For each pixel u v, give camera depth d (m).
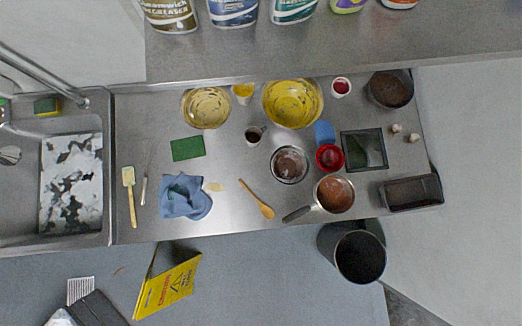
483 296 0.926
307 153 1.106
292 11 0.499
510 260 0.814
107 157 1.093
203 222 1.054
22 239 1.154
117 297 1.834
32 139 1.276
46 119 1.138
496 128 0.817
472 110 0.895
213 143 1.111
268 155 1.104
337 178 1.065
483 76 0.842
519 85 0.737
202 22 0.541
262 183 1.083
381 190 1.047
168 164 1.094
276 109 1.136
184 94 1.051
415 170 1.098
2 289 1.837
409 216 1.312
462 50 0.535
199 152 1.094
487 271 0.900
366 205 1.071
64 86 1.063
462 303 1.025
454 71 0.953
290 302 1.837
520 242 0.778
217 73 0.522
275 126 1.126
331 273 1.872
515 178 0.774
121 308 1.822
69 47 0.820
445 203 1.061
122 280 1.853
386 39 0.538
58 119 1.151
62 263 1.870
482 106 0.856
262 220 1.058
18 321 1.803
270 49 0.532
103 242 1.036
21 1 0.630
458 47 0.536
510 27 0.545
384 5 0.552
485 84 0.838
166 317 1.814
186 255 1.886
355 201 1.074
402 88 1.159
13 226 1.133
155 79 0.519
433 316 1.205
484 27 0.545
